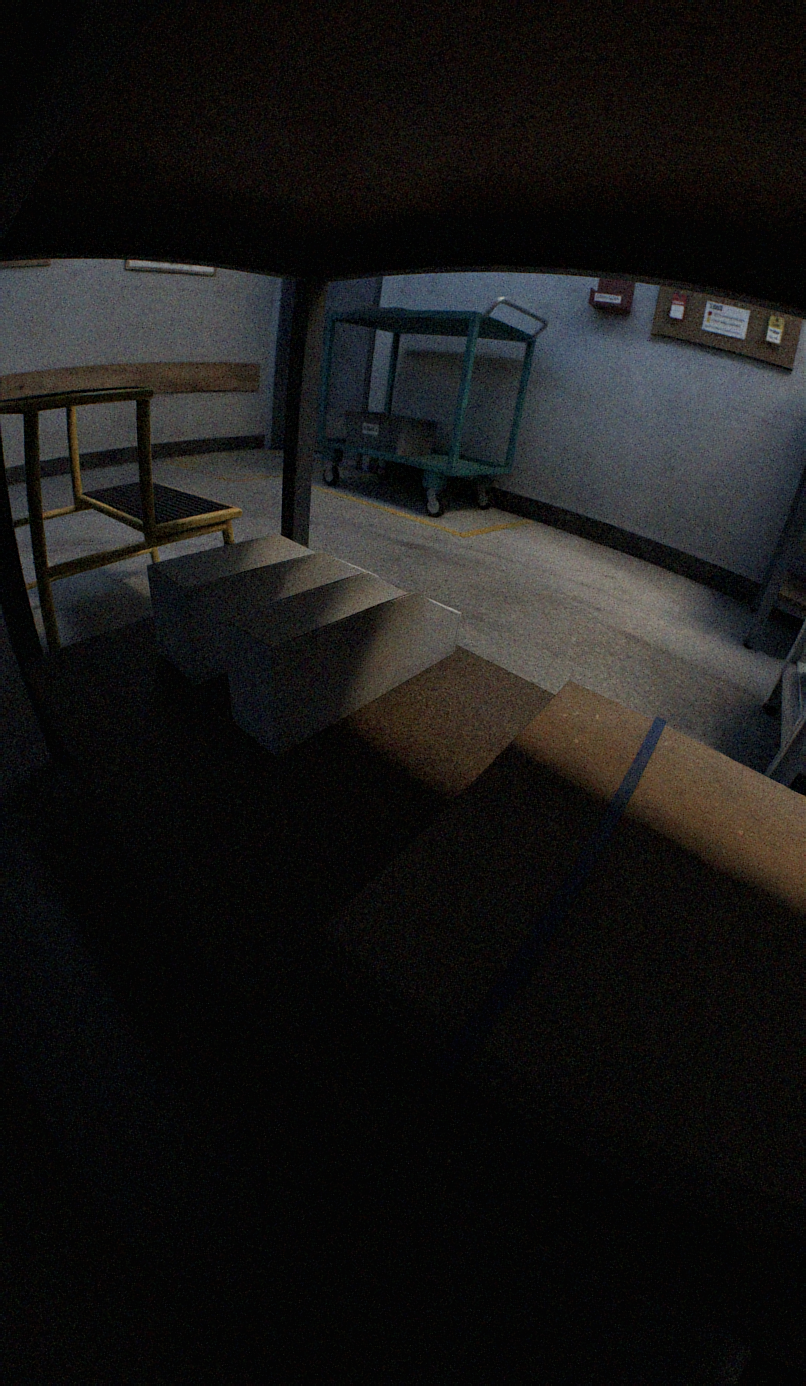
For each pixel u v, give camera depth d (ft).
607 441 5.966
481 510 7.201
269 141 0.766
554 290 5.461
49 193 0.802
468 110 0.604
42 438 6.741
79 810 1.780
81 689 1.552
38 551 1.917
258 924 0.977
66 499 5.825
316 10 0.295
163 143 0.692
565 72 0.412
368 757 1.490
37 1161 0.445
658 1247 0.431
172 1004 1.234
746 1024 0.657
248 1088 1.069
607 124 0.550
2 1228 0.308
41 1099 0.851
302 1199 0.822
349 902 0.847
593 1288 0.600
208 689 1.664
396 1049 0.788
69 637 2.870
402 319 5.486
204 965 1.371
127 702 1.536
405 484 8.209
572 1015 0.693
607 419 5.839
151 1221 0.666
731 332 4.273
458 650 2.131
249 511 5.729
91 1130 0.833
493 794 1.133
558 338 5.757
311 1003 0.846
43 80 0.226
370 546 5.014
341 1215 0.798
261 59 0.416
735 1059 0.601
